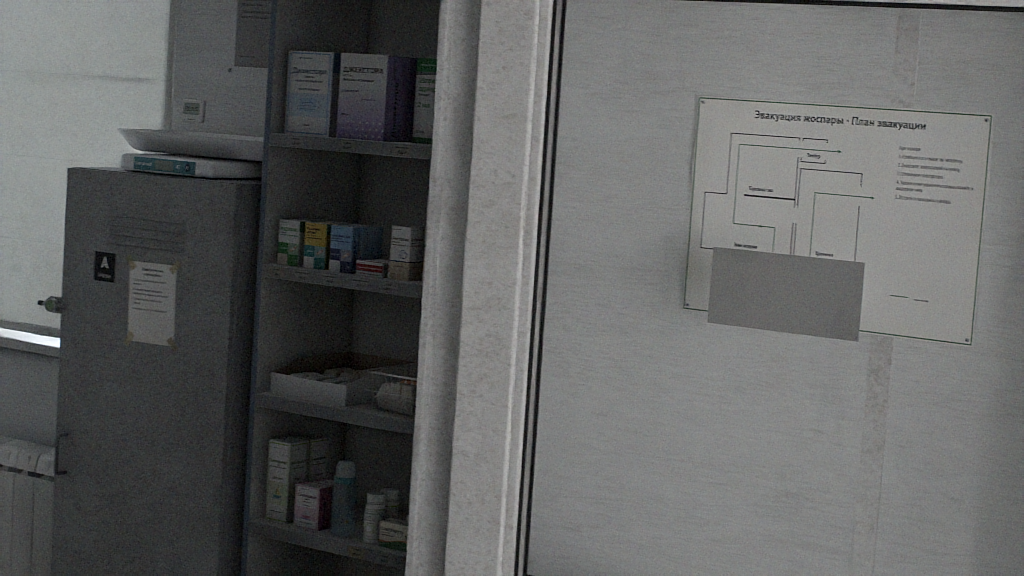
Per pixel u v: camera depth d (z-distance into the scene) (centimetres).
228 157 445.8
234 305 430.3
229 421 433.2
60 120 514.2
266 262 432.2
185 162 441.3
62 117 513.7
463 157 267.0
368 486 461.4
